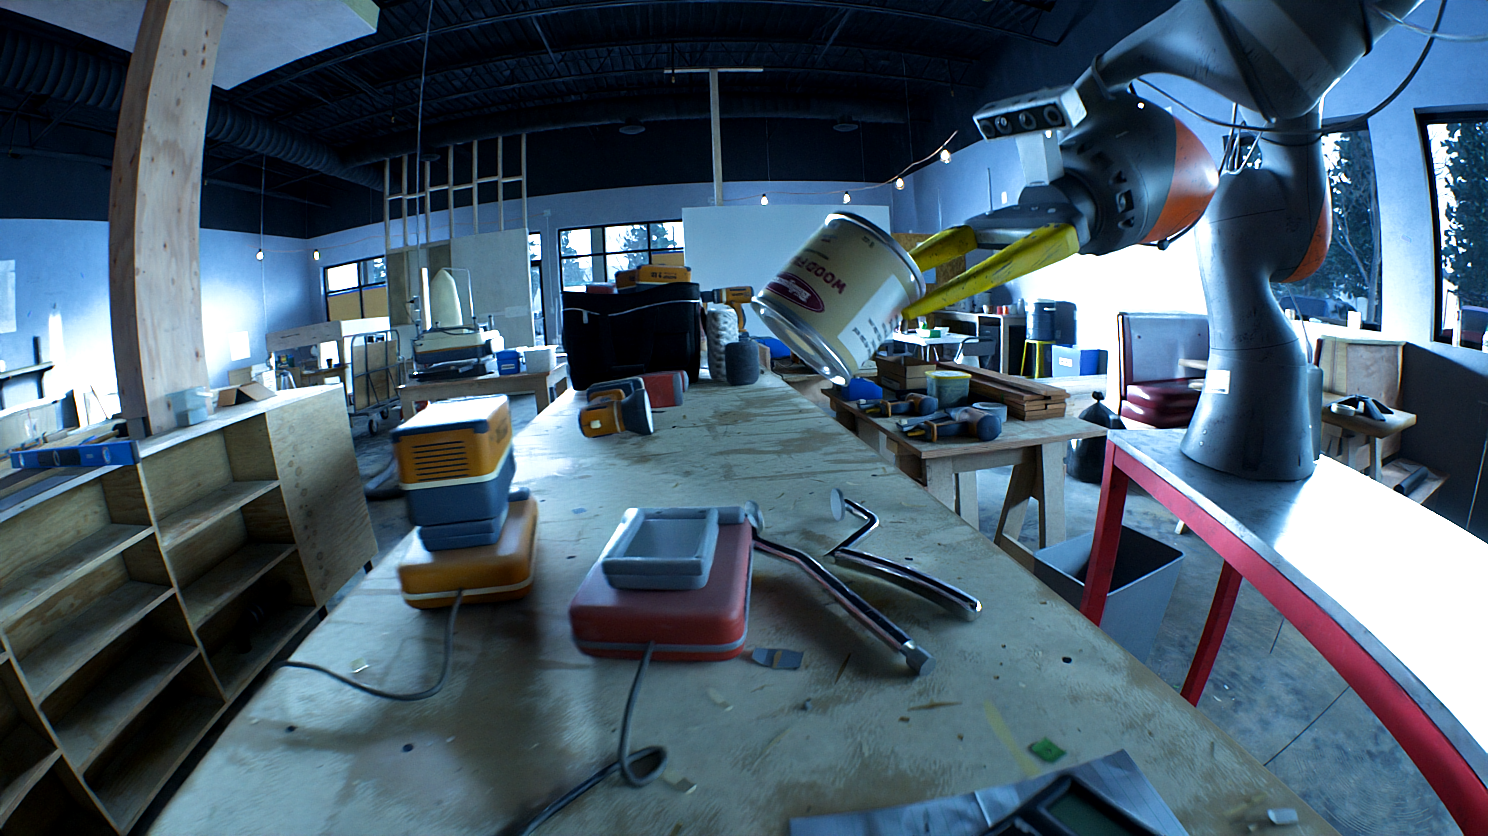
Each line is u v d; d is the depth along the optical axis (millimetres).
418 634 345
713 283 3866
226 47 1342
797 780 230
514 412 6325
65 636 520
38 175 1735
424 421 401
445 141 6026
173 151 1060
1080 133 364
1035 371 6053
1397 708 158
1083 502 2784
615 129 8941
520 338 7491
